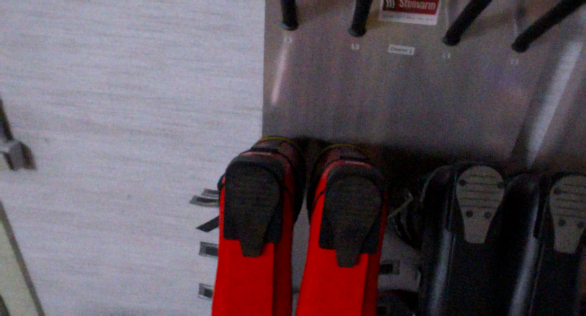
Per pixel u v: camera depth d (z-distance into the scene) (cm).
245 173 44.7
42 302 126.0
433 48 72.6
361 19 66.4
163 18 79.2
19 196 104.8
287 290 51.9
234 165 44.9
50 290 122.9
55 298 124.6
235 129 90.5
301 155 74.5
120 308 124.9
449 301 54.8
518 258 56.2
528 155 88.7
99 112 90.7
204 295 61.8
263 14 77.5
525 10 68.3
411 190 69.6
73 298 124.0
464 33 70.9
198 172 97.1
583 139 79.4
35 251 114.7
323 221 46.6
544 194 53.5
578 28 74.8
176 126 91.1
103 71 85.6
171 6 77.9
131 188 100.9
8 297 122.5
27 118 92.8
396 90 77.0
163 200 102.2
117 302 123.5
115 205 104.1
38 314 126.8
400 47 72.9
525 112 77.5
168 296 120.5
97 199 103.5
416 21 70.4
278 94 79.1
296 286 106.0
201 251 62.0
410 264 99.3
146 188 100.6
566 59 77.8
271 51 74.9
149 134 92.7
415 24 70.7
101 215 106.1
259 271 49.4
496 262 55.8
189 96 87.2
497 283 60.4
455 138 81.3
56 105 90.5
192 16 78.6
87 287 121.0
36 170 100.1
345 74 76.1
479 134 80.5
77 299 124.1
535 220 54.7
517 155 88.9
